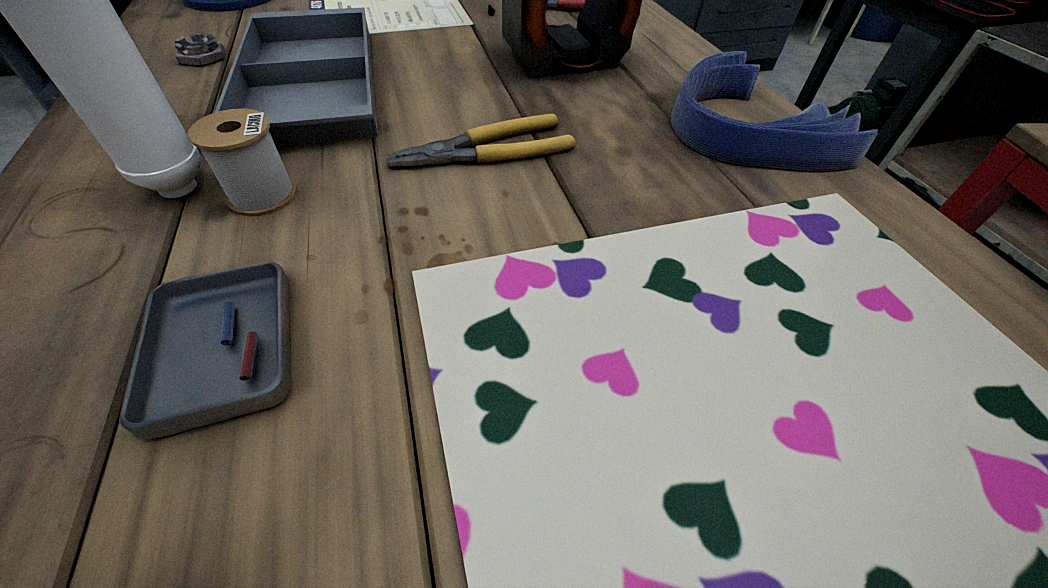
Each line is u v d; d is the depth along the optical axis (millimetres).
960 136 1687
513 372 264
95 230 333
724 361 274
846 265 332
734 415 251
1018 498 227
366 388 257
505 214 360
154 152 321
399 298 301
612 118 464
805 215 368
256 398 234
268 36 549
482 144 425
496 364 267
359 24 563
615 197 379
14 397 246
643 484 225
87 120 297
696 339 284
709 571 202
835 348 283
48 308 286
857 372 272
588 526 212
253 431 238
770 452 238
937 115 1791
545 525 212
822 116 428
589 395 256
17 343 269
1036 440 247
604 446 237
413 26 607
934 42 1894
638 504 219
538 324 288
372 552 204
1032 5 1268
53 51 264
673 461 233
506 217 357
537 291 306
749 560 205
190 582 194
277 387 238
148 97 305
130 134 307
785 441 242
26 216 341
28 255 315
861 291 315
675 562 203
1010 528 217
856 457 238
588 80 519
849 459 237
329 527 210
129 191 364
